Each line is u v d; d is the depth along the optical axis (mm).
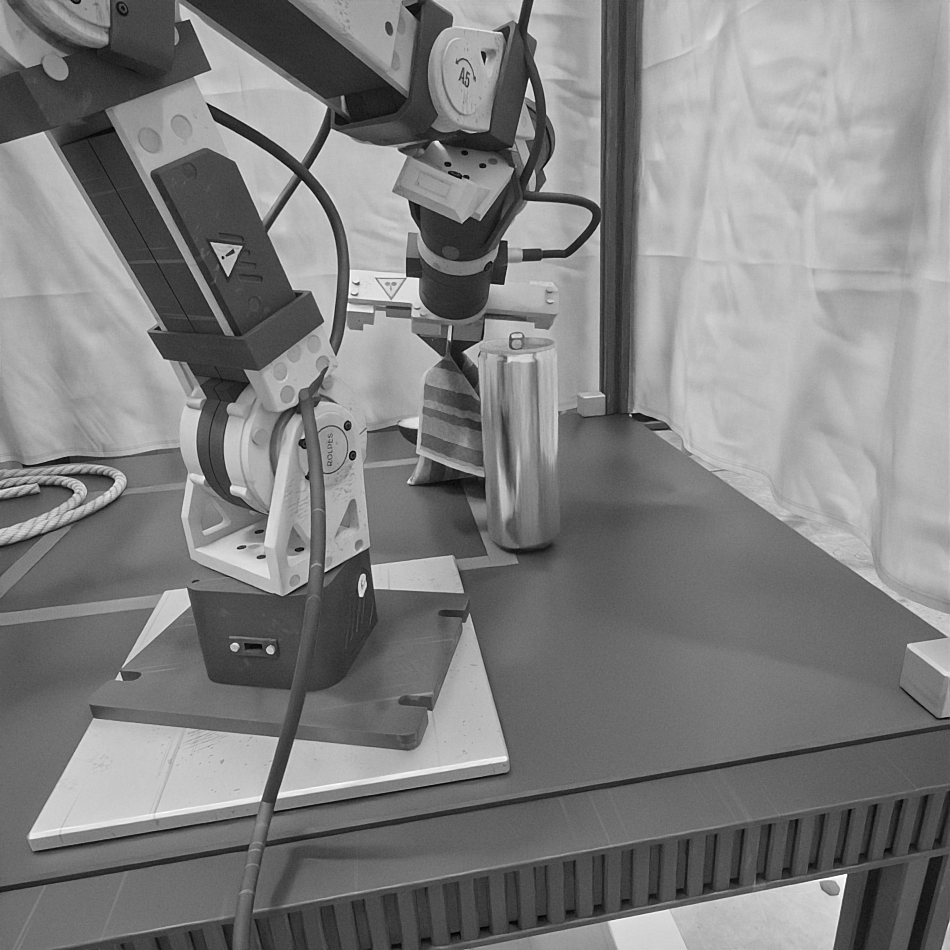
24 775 327
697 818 284
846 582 448
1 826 298
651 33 710
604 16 720
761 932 1073
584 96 782
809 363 512
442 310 494
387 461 738
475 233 427
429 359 849
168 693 349
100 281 759
